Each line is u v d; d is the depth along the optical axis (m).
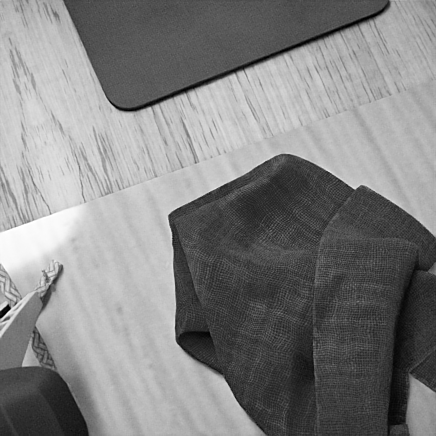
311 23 0.568
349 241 0.498
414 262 0.490
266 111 0.553
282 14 0.570
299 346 0.483
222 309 0.491
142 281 0.517
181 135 0.549
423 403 0.494
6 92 0.559
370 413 0.461
